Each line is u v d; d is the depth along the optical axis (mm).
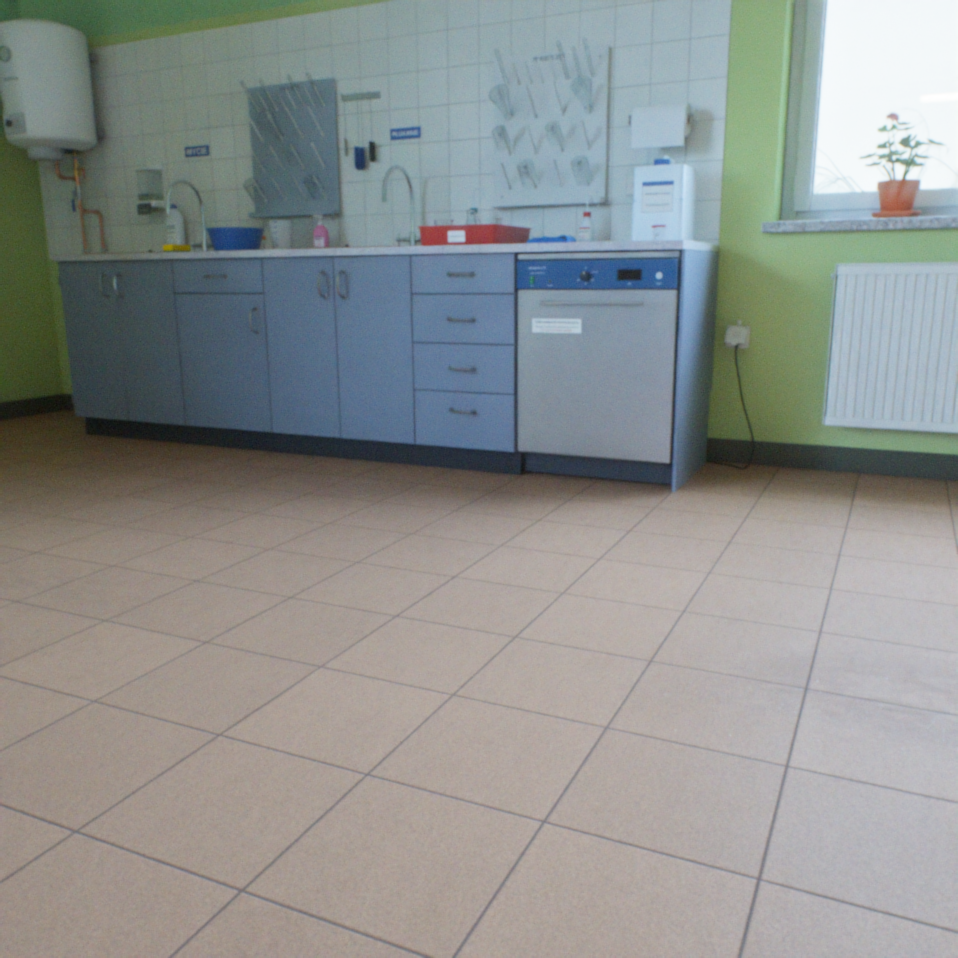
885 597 2151
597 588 2229
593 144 3636
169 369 4084
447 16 3807
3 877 1172
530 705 1627
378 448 3755
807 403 3515
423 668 1784
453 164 3937
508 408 3393
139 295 4068
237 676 1755
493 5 3713
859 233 3310
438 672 1765
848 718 1570
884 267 3186
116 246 4878
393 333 3539
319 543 2625
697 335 3306
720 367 3630
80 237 4978
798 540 2614
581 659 1819
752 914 1092
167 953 1037
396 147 4037
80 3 4638
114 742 1510
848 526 2753
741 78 3371
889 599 2138
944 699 1636
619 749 1474
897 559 2434
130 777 1404
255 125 4309
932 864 1182
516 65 3704
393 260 3471
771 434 3599
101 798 1348
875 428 3428
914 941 1046
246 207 4457
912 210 3412
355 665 1800
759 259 3479
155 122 4588
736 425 3651
